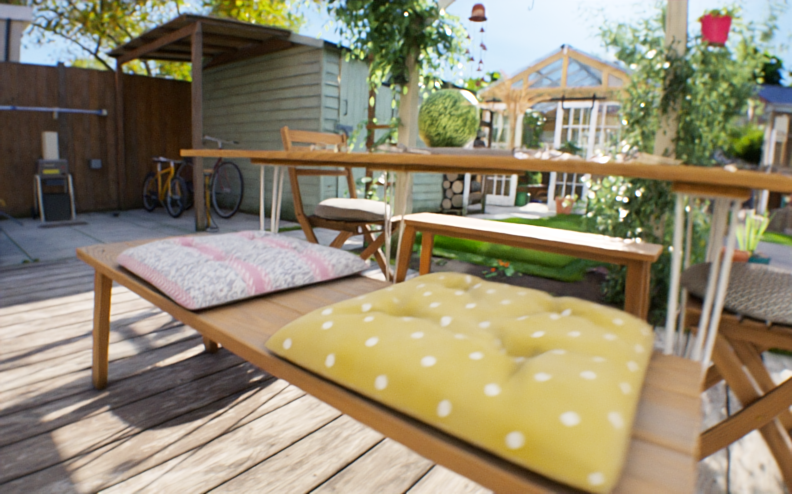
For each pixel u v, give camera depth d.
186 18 3.549
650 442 0.418
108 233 3.782
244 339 0.634
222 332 0.662
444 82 5.929
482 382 0.421
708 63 1.791
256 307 0.773
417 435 0.433
